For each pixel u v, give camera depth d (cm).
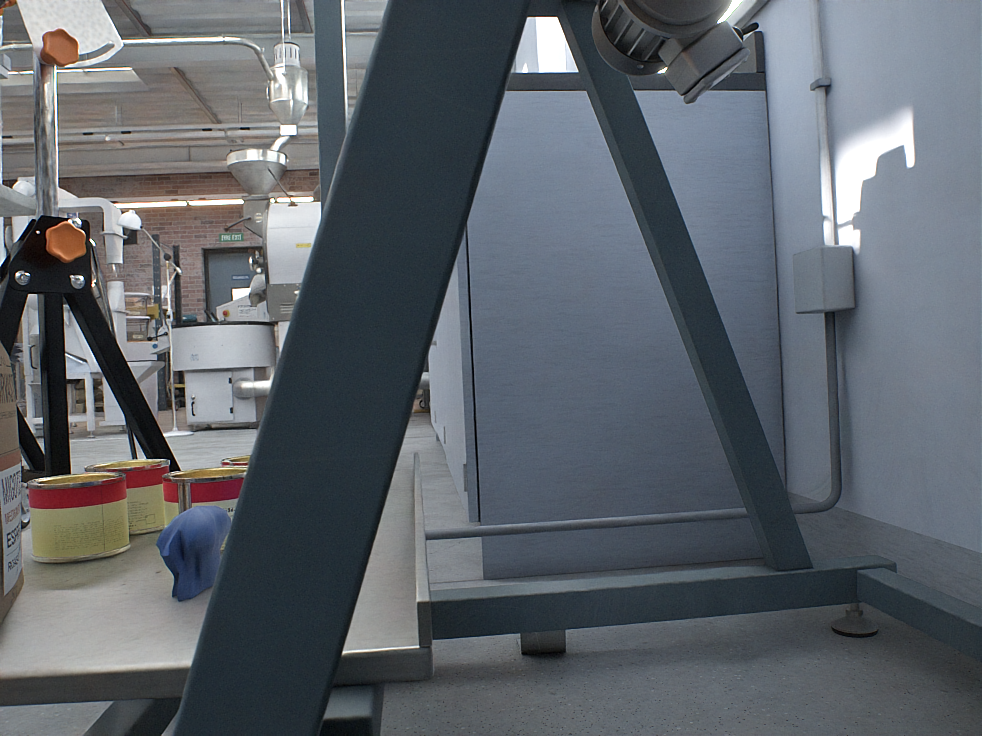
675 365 146.6
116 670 32.6
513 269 143.7
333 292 26.6
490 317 143.2
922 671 91.1
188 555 42.7
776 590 102.6
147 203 1159.7
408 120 26.9
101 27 107.7
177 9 725.5
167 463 63.9
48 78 102.5
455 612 98.4
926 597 90.2
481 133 27.2
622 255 145.7
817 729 78.6
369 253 26.8
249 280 1338.5
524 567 143.6
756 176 148.4
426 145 27.0
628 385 145.7
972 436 97.5
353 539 26.7
